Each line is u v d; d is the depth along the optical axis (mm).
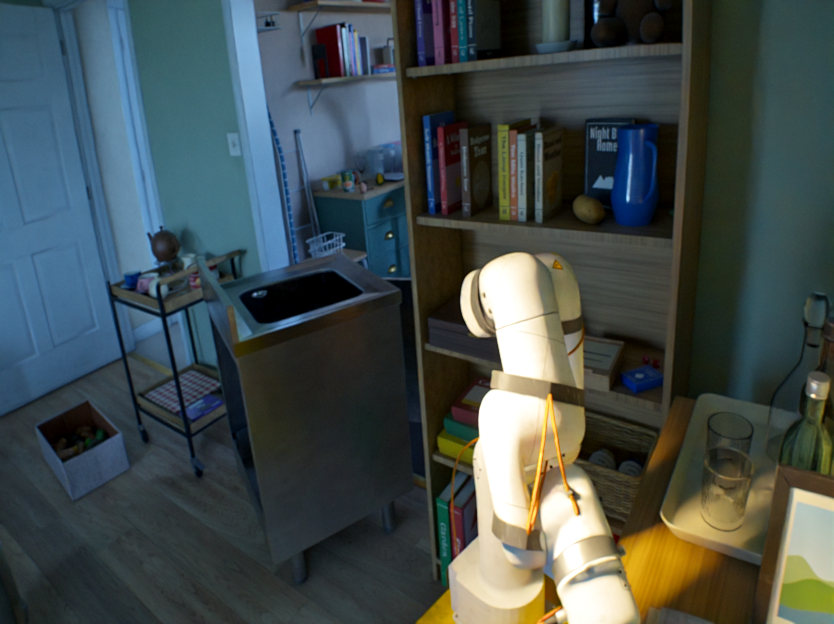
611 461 1611
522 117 1623
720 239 1417
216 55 2414
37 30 3197
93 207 3669
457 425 1800
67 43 3371
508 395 617
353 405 1931
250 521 2337
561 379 613
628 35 1264
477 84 1681
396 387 2017
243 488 2533
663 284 1511
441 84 1659
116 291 2680
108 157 3817
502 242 1775
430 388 1795
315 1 3062
